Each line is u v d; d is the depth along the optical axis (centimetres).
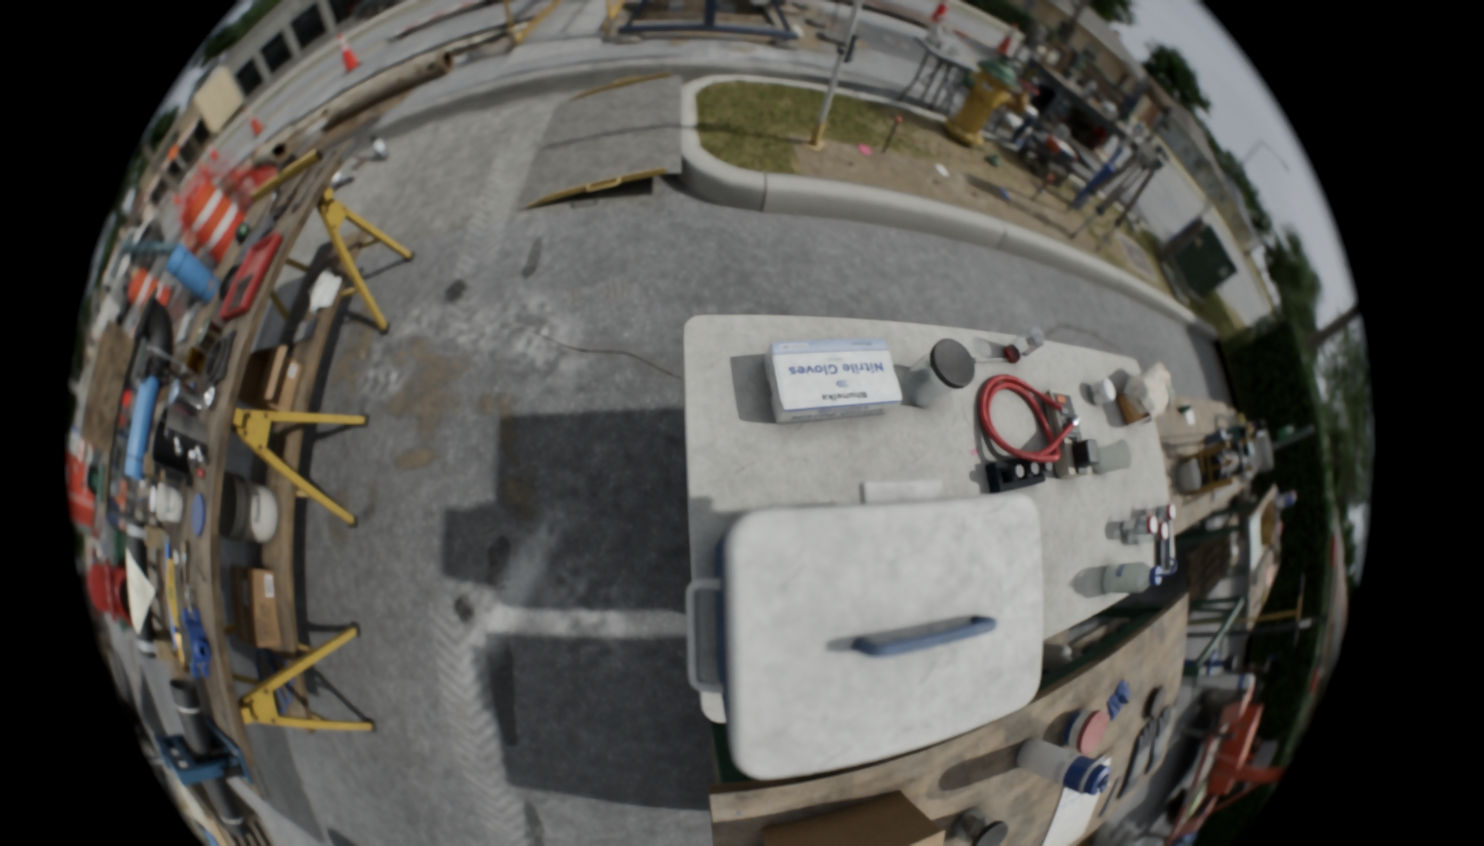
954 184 184.1
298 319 112.4
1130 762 45.7
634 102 184.7
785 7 292.1
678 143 168.2
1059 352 80.6
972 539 37.3
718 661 53.1
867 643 31.7
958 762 48.7
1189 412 105.2
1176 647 55.5
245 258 61.1
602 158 170.5
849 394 63.6
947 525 37.4
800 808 45.9
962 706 32.4
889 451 68.7
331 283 117.0
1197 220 151.1
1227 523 131.2
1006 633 34.7
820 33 264.8
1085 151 249.6
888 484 39.9
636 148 169.4
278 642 76.6
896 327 75.9
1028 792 46.0
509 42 222.1
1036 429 73.5
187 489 44.2
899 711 32.1
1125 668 53.9
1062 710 51.4
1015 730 50.4
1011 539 37.6
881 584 35.4
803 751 30.6
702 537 62.4
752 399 69.0
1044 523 67.9
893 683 32.9
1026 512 38.6
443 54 205.2
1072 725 48.1
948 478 68.4
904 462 68.4
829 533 36.3
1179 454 97.0
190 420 42.4
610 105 187.1
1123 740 48.2
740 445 66.7
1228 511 134.0
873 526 36.8
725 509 63.8
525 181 174.5
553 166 174.6
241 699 39.3
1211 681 44.3
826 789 47.1
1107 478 72.7
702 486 64.5
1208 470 82.6
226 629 64.1
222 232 127.3
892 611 34.8
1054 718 50.9
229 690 34.0
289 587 86.2
